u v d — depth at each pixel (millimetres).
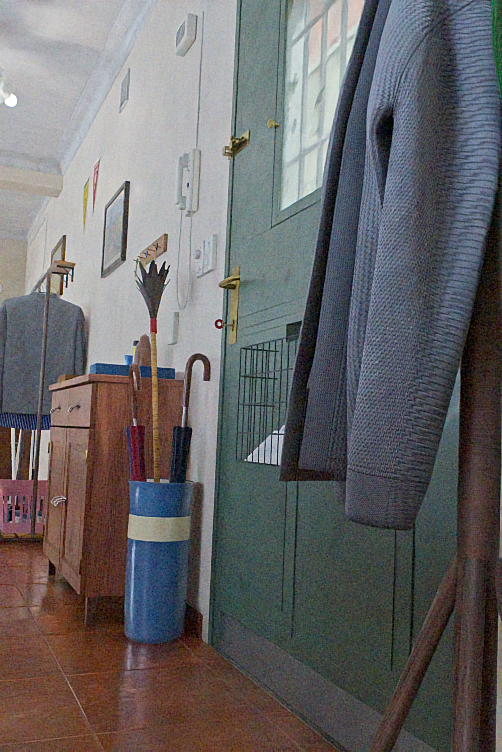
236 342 2164
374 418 736
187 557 2256
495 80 793
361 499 738
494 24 751
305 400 840
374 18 855
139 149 3443
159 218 3032
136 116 3548
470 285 780
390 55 757
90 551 2359
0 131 5092
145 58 3462
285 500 1781
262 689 1833
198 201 2574
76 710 1639
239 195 2226
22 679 1826
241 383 2108
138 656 2050
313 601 1626
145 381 2450
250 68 2215
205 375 2324
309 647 1628
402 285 737
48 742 1464
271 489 1857
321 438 816
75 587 2412
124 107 3817
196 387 2456
